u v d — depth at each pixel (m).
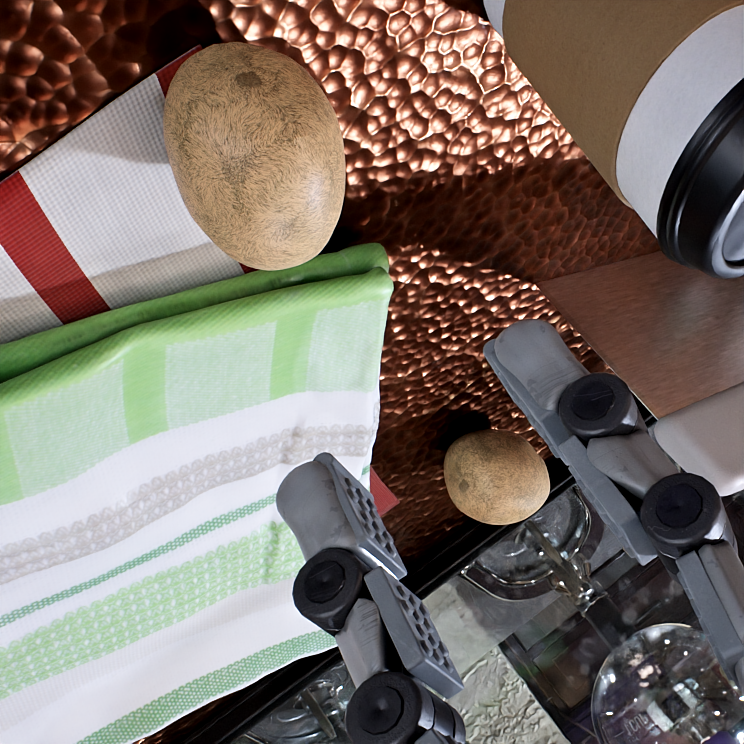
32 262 0.252
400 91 0.290
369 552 0.173
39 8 0.210
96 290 0.272
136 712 0.413
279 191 0.225
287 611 0.440
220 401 0.314
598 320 0.412
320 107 0.228
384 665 0.159
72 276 0.263
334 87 0.274
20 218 0.241
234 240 0.235
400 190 0.321
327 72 0.269
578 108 0.255
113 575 0.344
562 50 0.254
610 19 0.243
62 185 0.242
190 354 0.287
